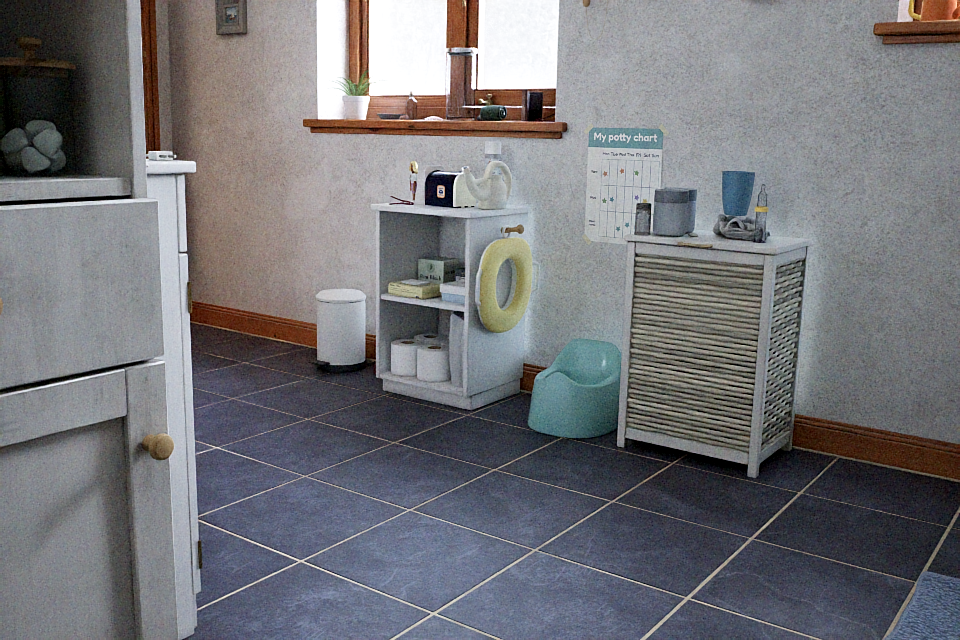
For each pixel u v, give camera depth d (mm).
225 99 3885
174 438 1528
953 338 2393
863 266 2499
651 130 2798
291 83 3648
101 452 974
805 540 2045
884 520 2160
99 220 928
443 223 3269
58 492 939
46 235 885
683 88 2722
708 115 2690
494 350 3010
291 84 3649
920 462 2466
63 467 940
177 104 4071
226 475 2359
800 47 2513
